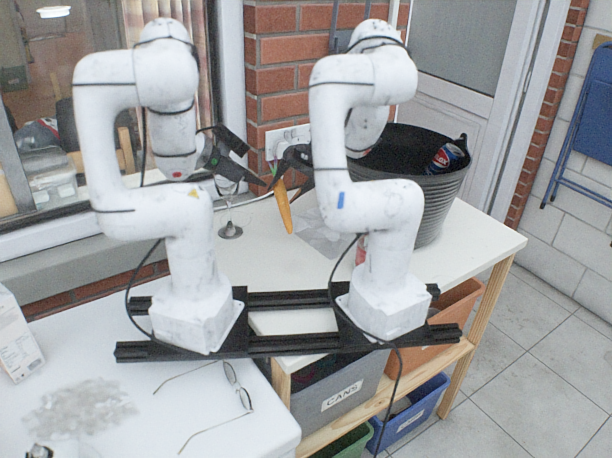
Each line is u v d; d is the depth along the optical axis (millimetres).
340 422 1151
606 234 2011
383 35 657
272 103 1122
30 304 1005
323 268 1003
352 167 979
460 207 1263
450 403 1586
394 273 744
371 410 1186
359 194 655
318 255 1043
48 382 760
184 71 577
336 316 826
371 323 764
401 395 1231
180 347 745
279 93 1124
